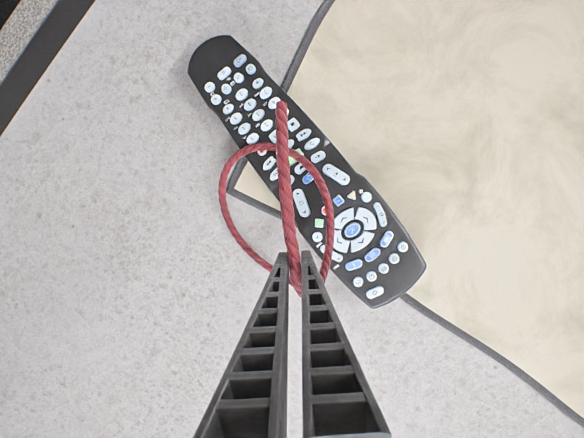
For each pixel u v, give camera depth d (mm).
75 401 342
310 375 121
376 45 308
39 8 300
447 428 314
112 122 331
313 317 150
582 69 295
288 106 291
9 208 342
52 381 343
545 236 301
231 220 319
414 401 316
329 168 287
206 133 324
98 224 335
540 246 302
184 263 329
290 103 291
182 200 328
